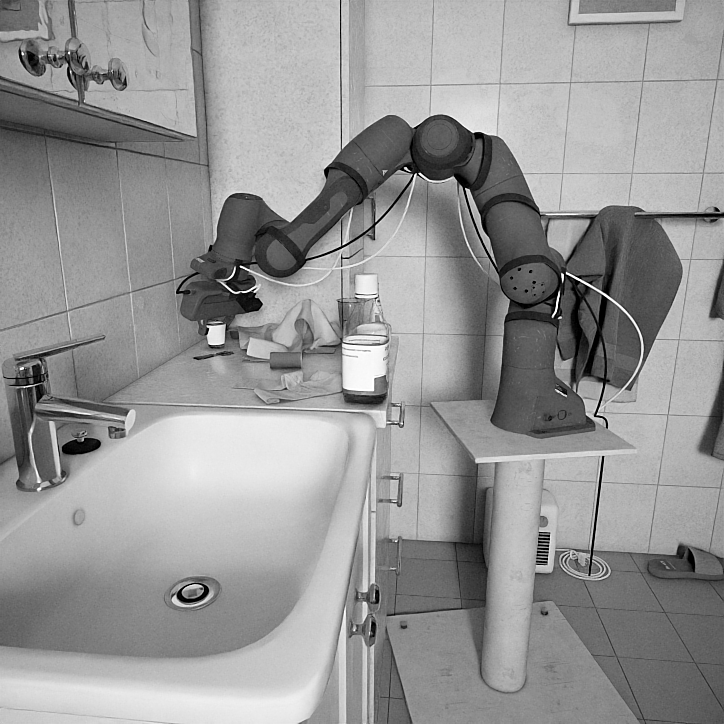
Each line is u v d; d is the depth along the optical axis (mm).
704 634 1658
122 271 1049
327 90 1383
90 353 954
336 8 1336
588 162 1743
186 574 751
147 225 1140
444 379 1959
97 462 757
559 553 2044
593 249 1633
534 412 1233
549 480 2012
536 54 1685
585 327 1664
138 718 400
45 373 663
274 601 695
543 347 1220
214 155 1448
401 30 1705
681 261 1787
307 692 399
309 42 1360
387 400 994
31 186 798
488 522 1910
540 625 1673
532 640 1615
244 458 930
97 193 961
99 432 848
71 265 895
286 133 1417
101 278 980
